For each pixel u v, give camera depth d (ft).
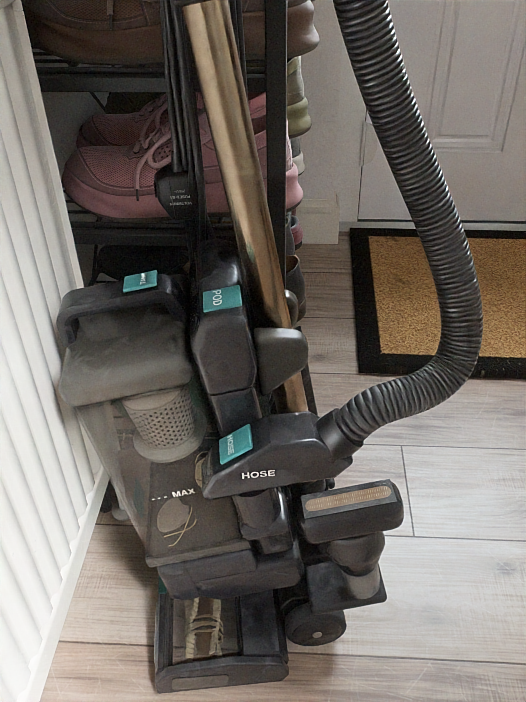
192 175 2.060
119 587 3.125
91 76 2.097
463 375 1.956
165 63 1.891
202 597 2.908
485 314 4.727
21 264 1.937
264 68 2.101
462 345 1.933
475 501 3.490
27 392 1.975
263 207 1.859
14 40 1.858
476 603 3.032
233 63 1.610
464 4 4.715
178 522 2.466
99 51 2.126
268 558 2.568
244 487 2.041
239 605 2.827
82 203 2.472
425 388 1.938
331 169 5.312
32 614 2.084
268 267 1.966
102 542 3.325
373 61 1.579
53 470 2.195
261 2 2.088
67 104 3.082
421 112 5.211
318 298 5.019
